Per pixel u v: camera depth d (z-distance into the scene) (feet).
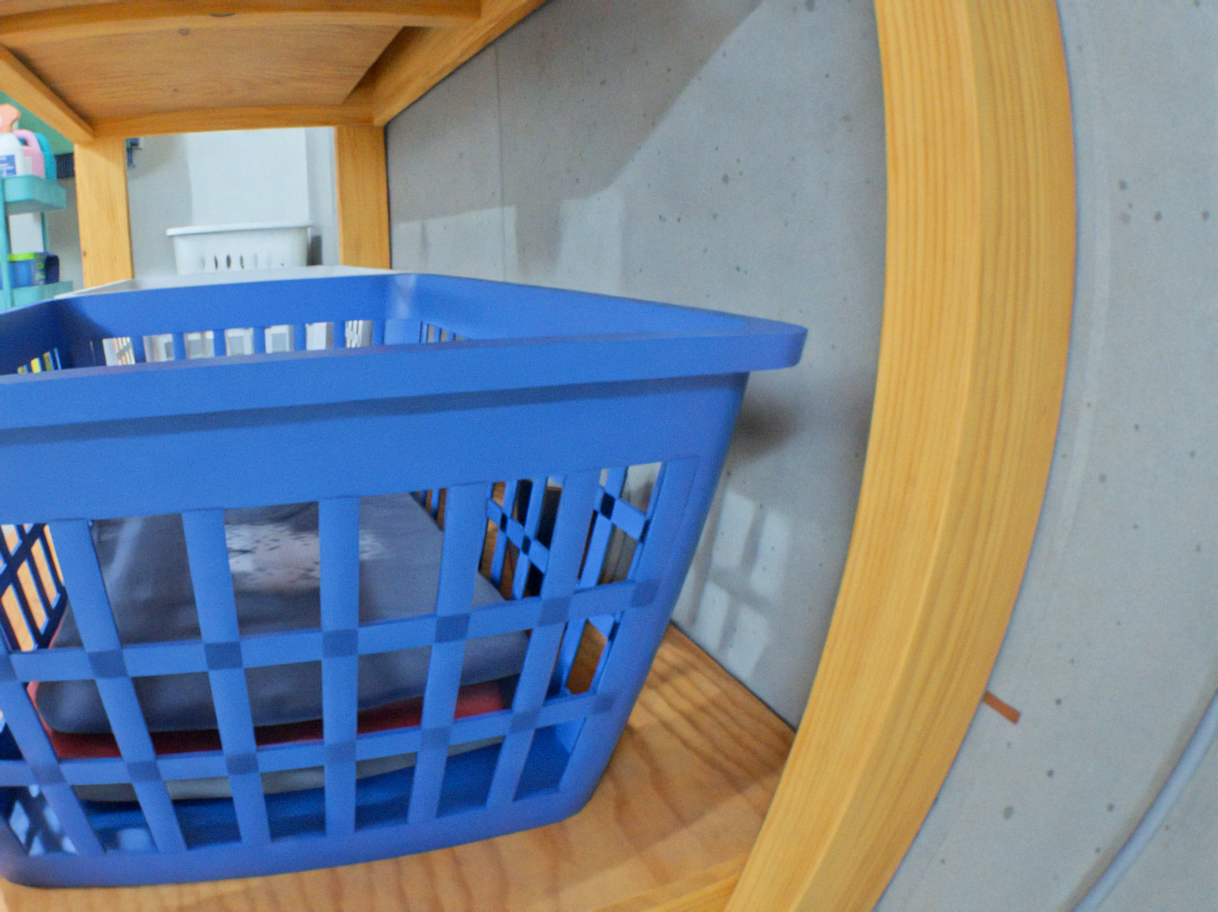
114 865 0.822
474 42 2.166
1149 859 0.284
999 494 0.541
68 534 0.626
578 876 0.827
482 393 0.635
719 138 1.188
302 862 0.866
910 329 0.556
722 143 1.182
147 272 7.734
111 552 1.590
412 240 3.583
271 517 1.831
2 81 2.189
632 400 0.664
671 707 1.171
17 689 0.686
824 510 1.015
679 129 1.311
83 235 3.765
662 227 1.437
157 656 0.693
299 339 2.207
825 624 1.006
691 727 1.105
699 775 0.982
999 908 0.515
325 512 0.657
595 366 0.599
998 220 0.456
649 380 0.658
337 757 0.788
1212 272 0.293
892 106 0.525
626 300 1.022
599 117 1.628
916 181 0.517
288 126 3.723
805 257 1.013
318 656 0.722
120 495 0.620
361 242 4.005
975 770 0.640
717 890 0.812
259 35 2.356
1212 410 0.312
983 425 0.509
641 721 1.147
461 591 0.717
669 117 1.338
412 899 0.825
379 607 1.312
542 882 0.827
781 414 1.118
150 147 7.385
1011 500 0.549
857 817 0.642
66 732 0.965
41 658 0.675
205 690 1.053
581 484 0.691
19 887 0.833
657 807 0.931
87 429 0.592
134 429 0.599
